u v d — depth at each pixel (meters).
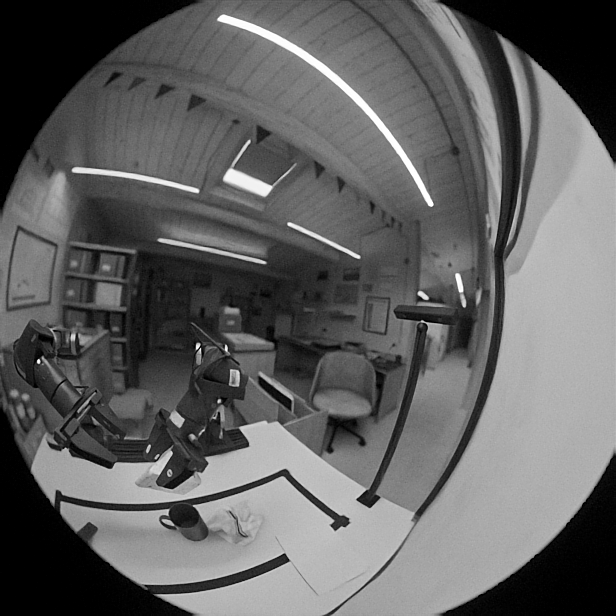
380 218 2.526
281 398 1.298
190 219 2.127
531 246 0.110
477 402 0.274
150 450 0.161
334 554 0.173
